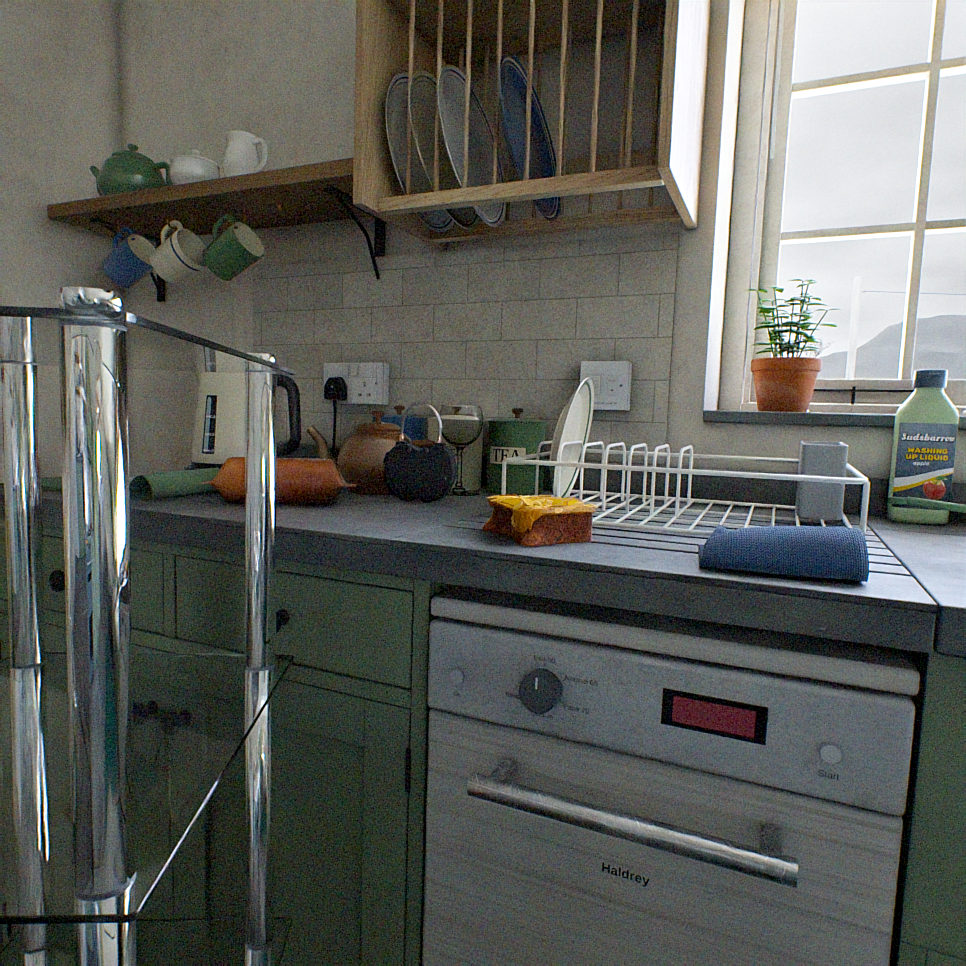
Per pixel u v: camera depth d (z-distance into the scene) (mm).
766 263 1371
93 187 1645
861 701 555
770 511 1082
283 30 1475
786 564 590
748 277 1366
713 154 1137
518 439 1180
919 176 1260
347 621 784
